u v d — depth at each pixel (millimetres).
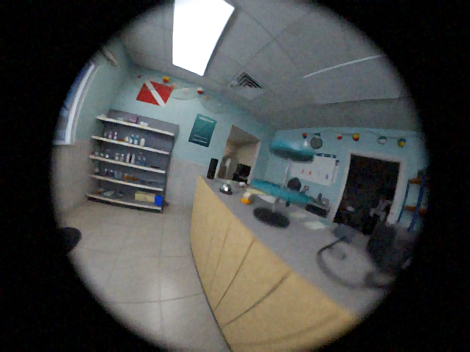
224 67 951
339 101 792
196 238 691
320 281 91
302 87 949
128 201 969
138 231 757
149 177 1345
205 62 838
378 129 656
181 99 1333
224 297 249
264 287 147
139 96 894
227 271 275
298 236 260
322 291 71
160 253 675
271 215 372
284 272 130
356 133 966
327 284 81
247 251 227
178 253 790
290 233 275
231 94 1631
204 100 1579
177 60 741
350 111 828
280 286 122
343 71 401
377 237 120
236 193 627
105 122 635
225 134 2023
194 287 492
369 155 844
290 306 85
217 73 1086
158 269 501
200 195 711
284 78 924
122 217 764
